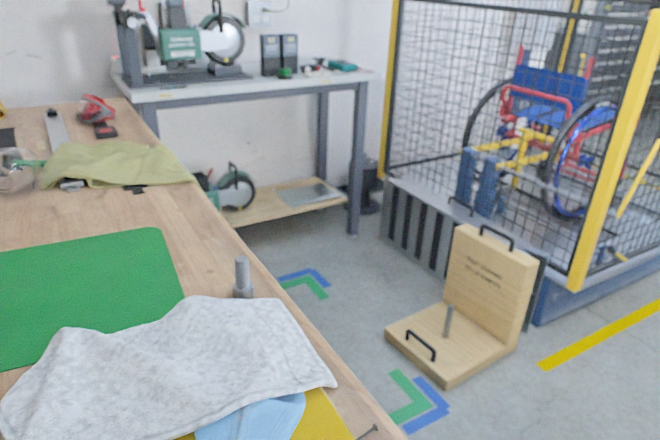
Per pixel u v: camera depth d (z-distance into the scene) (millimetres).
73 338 563
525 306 1807
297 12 2450
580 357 1892
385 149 2688
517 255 1753
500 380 1772
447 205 2220
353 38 2675
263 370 537
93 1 1990
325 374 559
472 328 1944
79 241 820
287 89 2107
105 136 1303
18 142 1255
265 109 2582
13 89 1976
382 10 2694
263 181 2761
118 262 767
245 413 492
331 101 2771
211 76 2005
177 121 2370
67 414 490
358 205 2587
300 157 2822
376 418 518
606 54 4603
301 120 2722
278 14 2405
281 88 2034
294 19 2458
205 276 743
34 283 711
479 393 1715
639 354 1917
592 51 4472
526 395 1713
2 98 1969
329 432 498
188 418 490
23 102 2012
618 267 1992
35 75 1994
